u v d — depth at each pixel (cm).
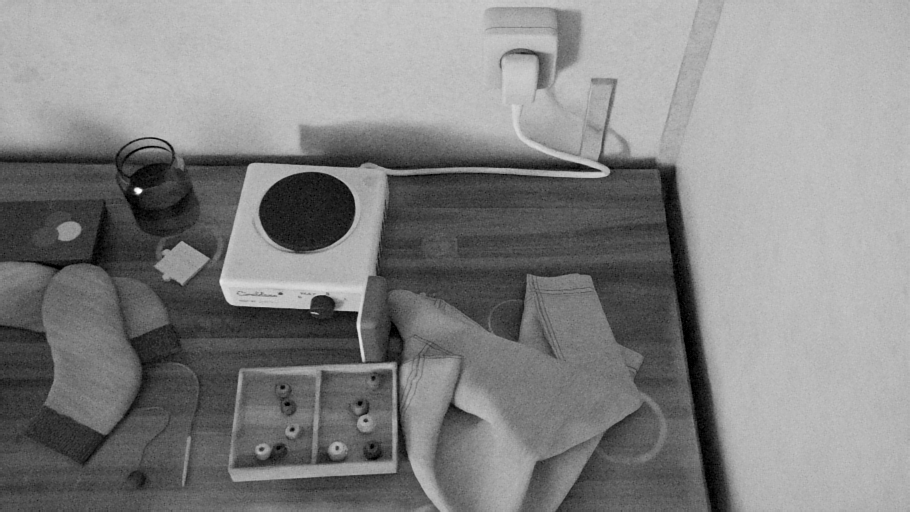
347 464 86.8
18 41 98.5
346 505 87.2
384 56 98.9
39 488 88.5
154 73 101.5
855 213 60.9
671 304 99.4
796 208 71.2
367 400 91.4
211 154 111.9
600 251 103.2
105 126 108.4
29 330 97.8
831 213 64.6
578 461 86.9
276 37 97.1
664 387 93.9
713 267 93.9
